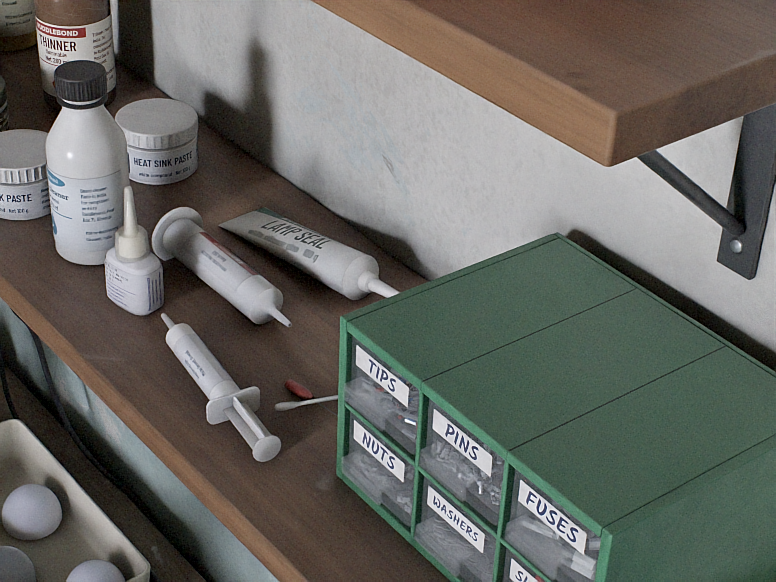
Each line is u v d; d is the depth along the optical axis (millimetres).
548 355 714
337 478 790
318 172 1021
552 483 636
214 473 789
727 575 695
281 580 748
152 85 1172
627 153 462
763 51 491
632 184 777
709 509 652
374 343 717
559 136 472
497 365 706
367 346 722
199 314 911
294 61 1000
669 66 478
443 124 890
